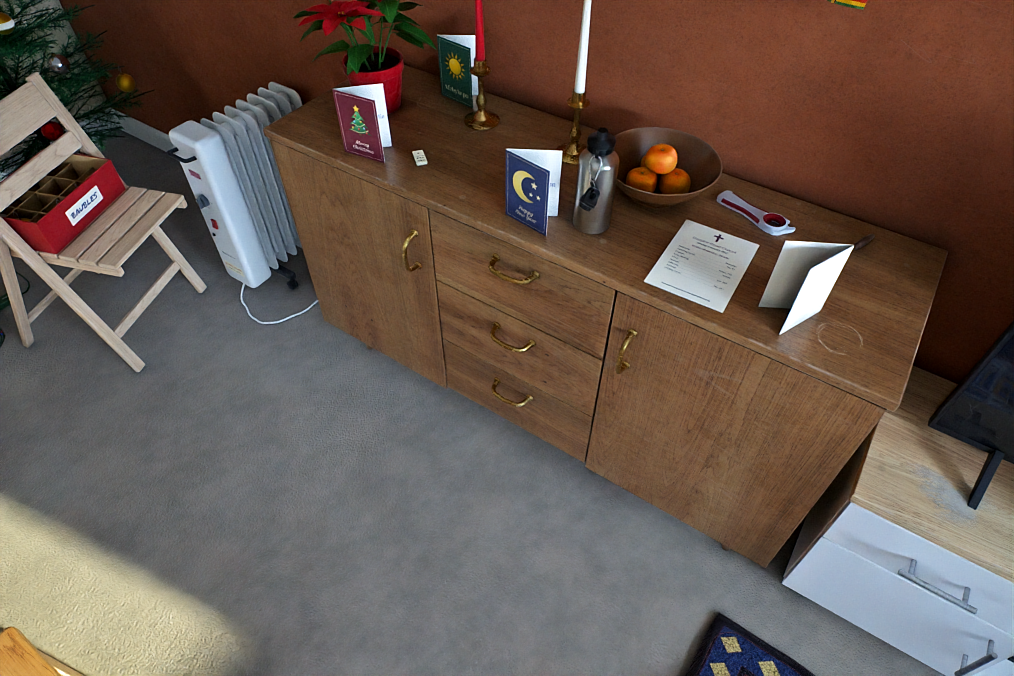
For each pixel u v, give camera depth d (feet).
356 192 4.790
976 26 3.296
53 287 5.873
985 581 3.818
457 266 4.659
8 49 6.368
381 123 4.631
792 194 4.444
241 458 6.021
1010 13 3.187
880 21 3.520
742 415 3.959
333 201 5.045
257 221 6.864
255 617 5.071
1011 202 3.712
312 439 6.163
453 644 4.946
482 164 4.628
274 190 6.831
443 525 5.591
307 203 5.286
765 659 4.847
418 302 5.281
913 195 3.996
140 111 9.171
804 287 3.299
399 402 6.454
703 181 4.265
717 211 4.278
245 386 6.578
